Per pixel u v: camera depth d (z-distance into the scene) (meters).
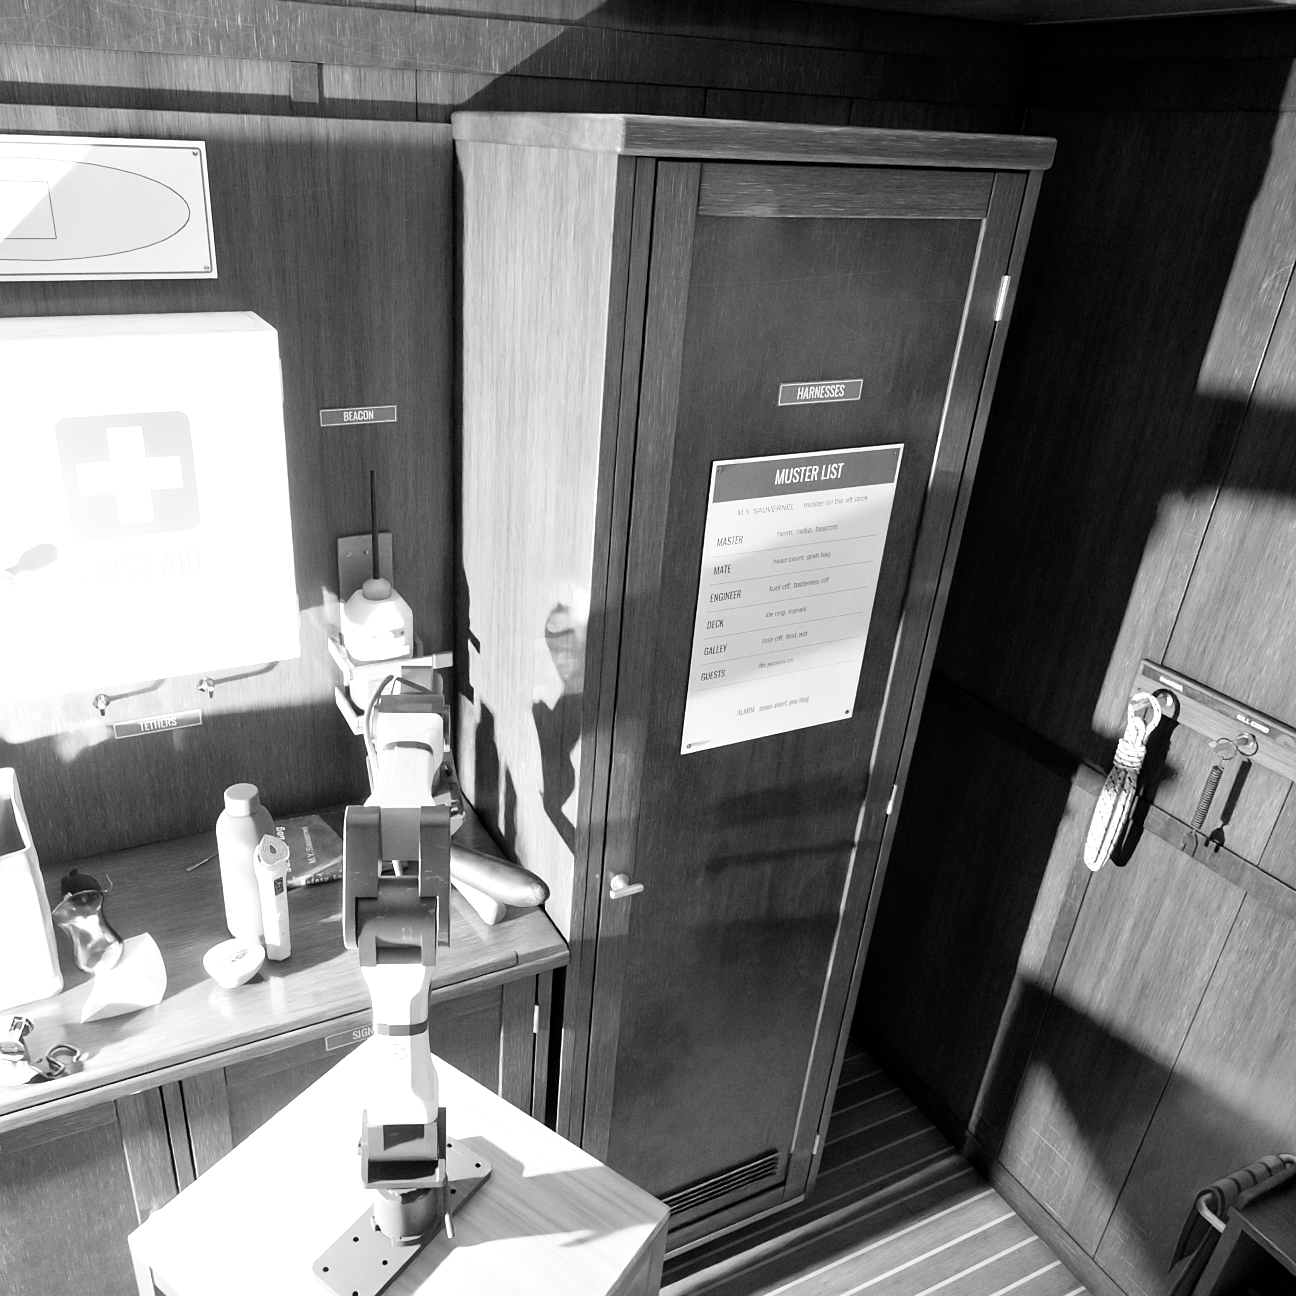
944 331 1.285
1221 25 1.425
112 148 1.207
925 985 2.273
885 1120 2.321
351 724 1.556
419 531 1.576
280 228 1.320
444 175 1.376
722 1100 1.786
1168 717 1.660
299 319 1.376
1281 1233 1.358
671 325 1.119
